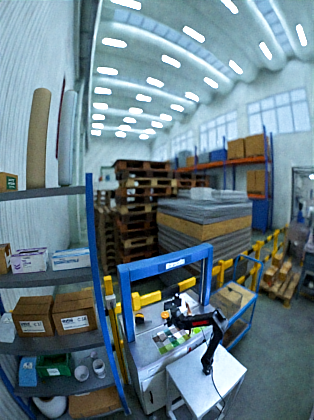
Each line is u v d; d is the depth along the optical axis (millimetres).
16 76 776
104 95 9388
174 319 875
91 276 695
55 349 577
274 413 612
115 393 897
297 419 420
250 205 2560
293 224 3677
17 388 389
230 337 1490
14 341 469
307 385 650
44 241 2140
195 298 1417
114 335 1085
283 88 5209
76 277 653
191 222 2077
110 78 7714
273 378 961
